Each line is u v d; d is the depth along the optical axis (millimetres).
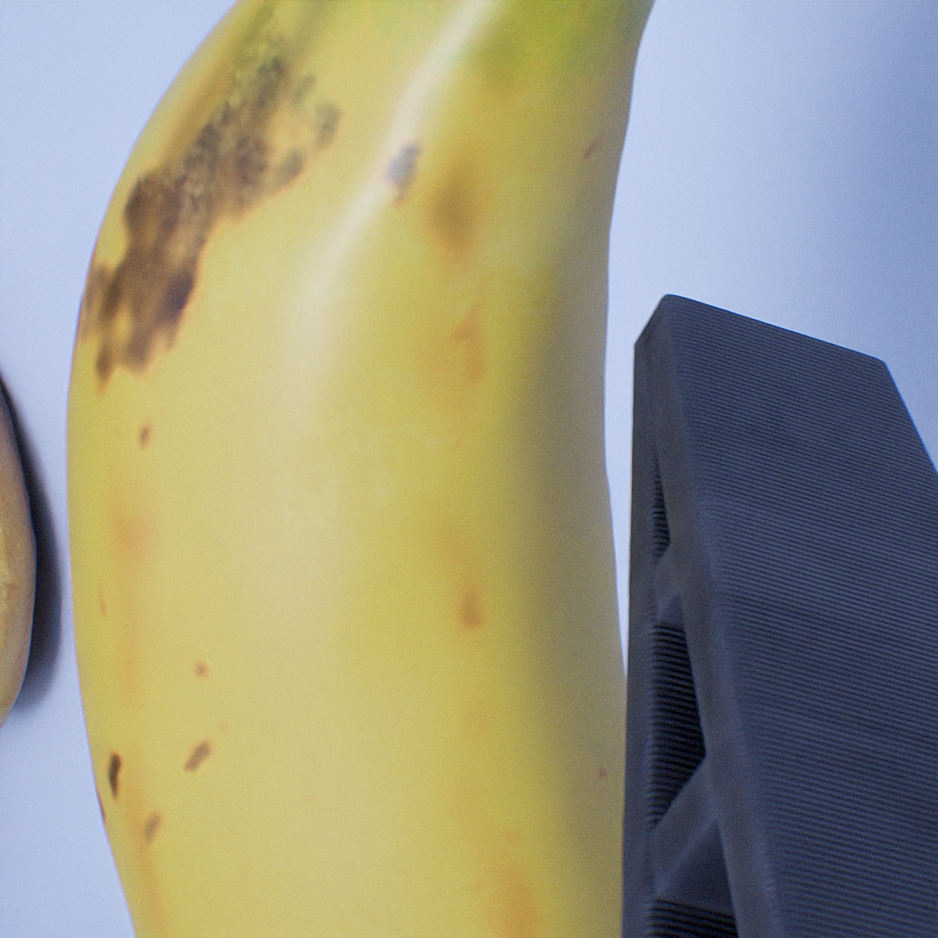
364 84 118
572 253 124
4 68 297
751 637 99
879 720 98
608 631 137
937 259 231
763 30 231
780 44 231
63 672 347
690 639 102
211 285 123
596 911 136
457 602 126
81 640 137
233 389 123
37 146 300
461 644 127
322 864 132
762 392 118
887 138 228
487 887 132
